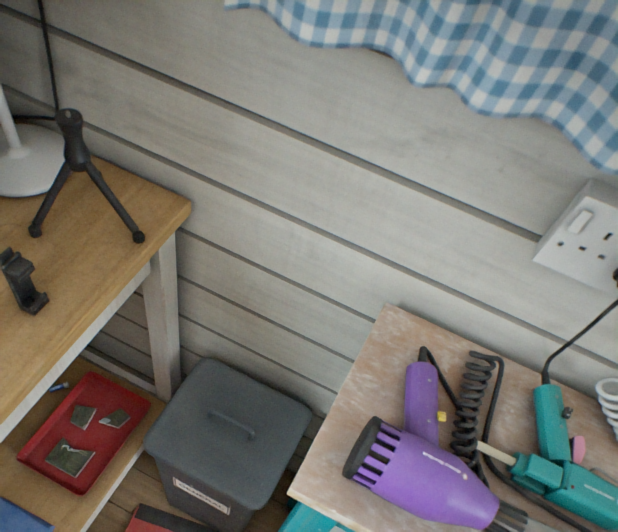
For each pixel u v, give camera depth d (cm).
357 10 41.3
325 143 60.2
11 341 61.5
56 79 72.0
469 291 66.7
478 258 62.3
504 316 67.4
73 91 72.3
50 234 70.4
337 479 57.6
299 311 86.6
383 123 54.9
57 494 113.5
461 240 61.4
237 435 100.5
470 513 51.0
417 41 40.0
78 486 114.5
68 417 122.3
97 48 65.2
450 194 57.6
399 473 50.8
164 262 82.9
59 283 66.5
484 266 62.7
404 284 71.0
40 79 73.5
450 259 64.3
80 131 60.5
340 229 68.8
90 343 140.5
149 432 98.6
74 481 115.0
